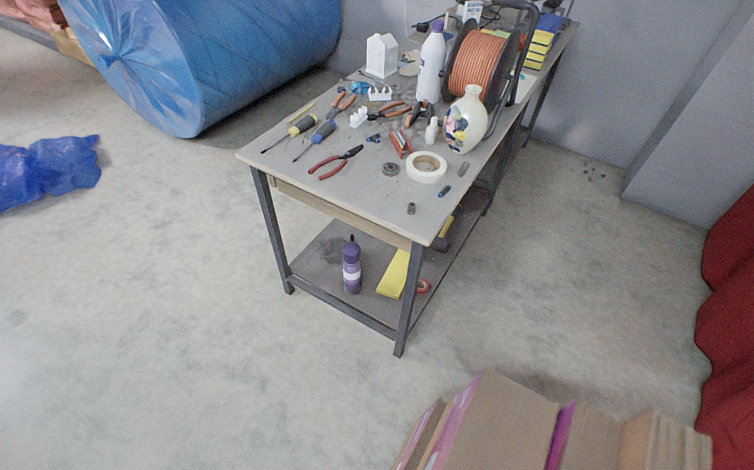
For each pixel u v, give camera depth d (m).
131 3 1.633
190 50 1.707
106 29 1.815
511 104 1.220
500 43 1.004
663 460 0.542
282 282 1.521
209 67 1.812
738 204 1.665
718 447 1.100
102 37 1.878
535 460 0.661
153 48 1.760
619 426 0.643
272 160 1.011
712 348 1.374
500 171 1.710
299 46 2.293
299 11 2.169
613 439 0.632
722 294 1.420
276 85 2.426
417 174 0.961
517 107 1.257
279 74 2.310
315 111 1.181
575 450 0.619
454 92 1.110
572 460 0.608
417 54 1.481
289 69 2.370
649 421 0.576
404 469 0.909
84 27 1.944
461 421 0.696
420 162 1.033
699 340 1.449
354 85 1.232
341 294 1.423
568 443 0.622
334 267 1.504
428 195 0.947
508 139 1.586
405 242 1.015
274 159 1.014
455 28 1.692
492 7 1.906
